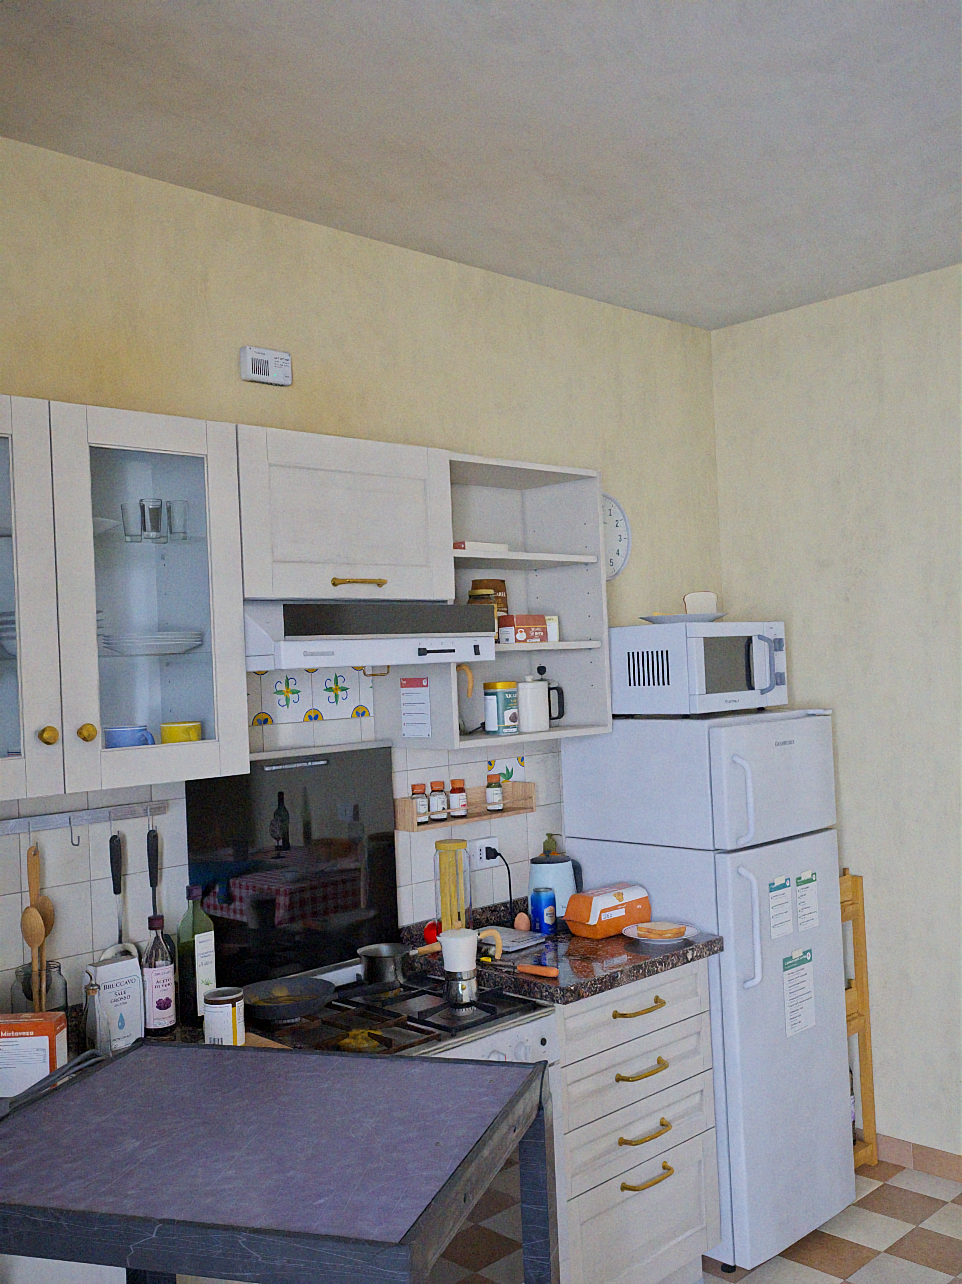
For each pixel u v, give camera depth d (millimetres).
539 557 3220
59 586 2249
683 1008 3096
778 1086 3282
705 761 3227
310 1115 1594
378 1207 1315
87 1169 1453
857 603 3942
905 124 2687
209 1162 1456
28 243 2585
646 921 3285
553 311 3738
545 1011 2720
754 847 3280
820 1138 3416
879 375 3872
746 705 3451
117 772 2315
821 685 4039
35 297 2590
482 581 3318
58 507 2254
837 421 3978
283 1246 1250
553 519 3496
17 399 2209
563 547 3471
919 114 2640
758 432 4187
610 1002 2903
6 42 2185
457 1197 1357
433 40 2234
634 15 2179
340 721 3104
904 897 3852
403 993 2919
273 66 2304
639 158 2798
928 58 2392
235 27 2162
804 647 4080
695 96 2503
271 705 2960
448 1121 1552
